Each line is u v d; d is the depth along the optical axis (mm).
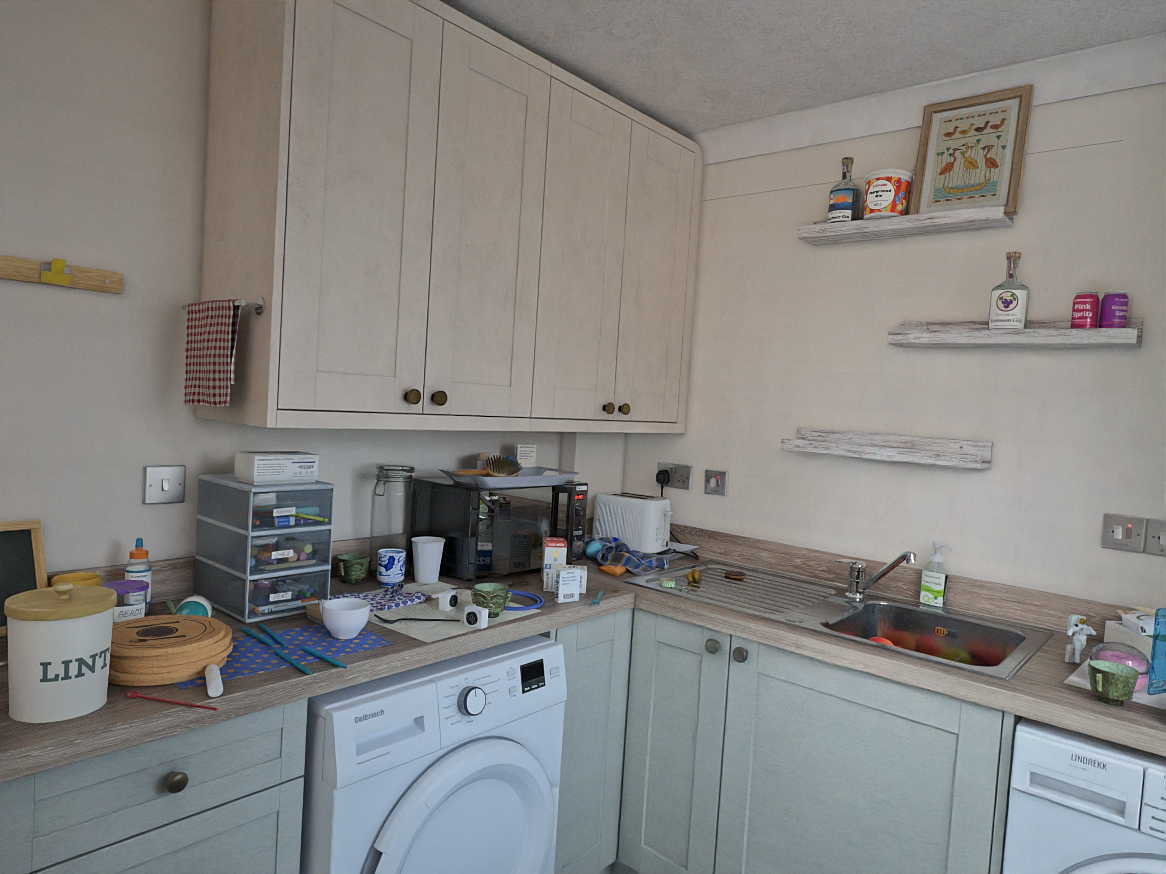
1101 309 1821
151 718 1124
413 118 1714
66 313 1528
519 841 1667
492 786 1590
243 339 1577
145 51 1599
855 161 2281
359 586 1919
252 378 1550
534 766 1643
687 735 1955
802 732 1751
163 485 1682
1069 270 1922
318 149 1547
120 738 1094
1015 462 1998
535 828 1677
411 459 2197
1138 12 1658
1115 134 1861
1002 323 1928
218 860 1242
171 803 1175
